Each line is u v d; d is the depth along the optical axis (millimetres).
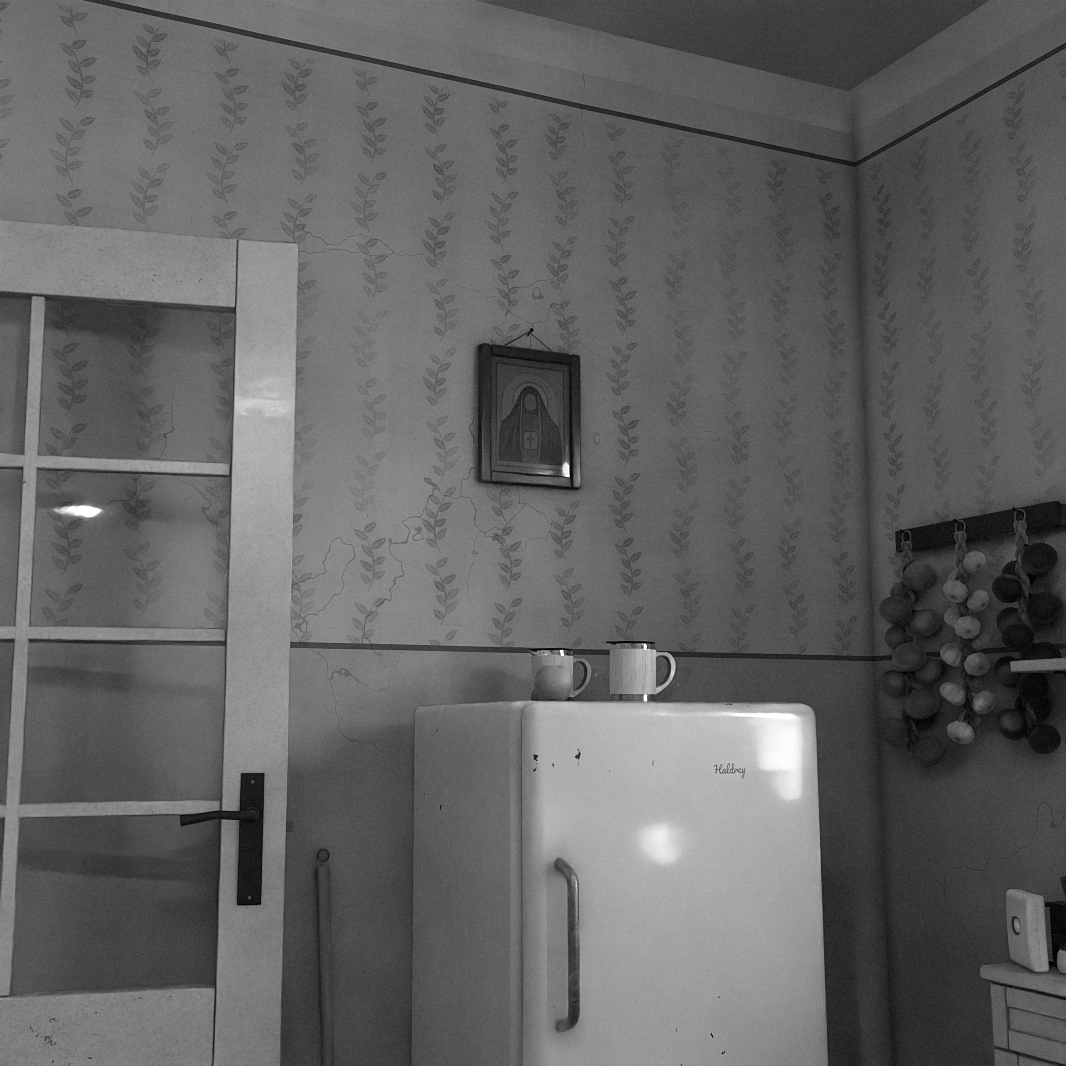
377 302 2877
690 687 3084
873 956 3201
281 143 2832
